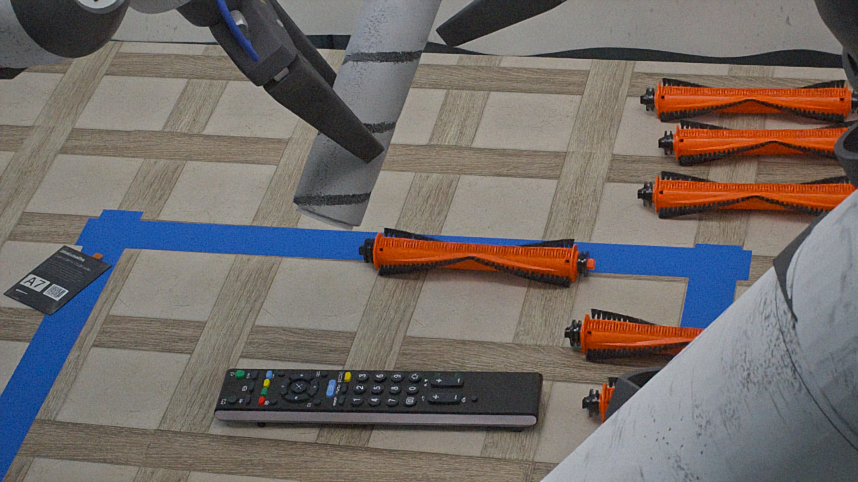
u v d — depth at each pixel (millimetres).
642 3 1811
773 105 1722
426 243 1620
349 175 1366
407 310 1596
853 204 690
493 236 1656
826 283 684
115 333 1611
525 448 1465
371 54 1366
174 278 1657
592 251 1628
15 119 1860
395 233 1638
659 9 1809
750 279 1582
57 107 1868
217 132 1811
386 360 1553
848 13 630
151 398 1547
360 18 1373
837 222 694
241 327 1601
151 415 1533
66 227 1725
